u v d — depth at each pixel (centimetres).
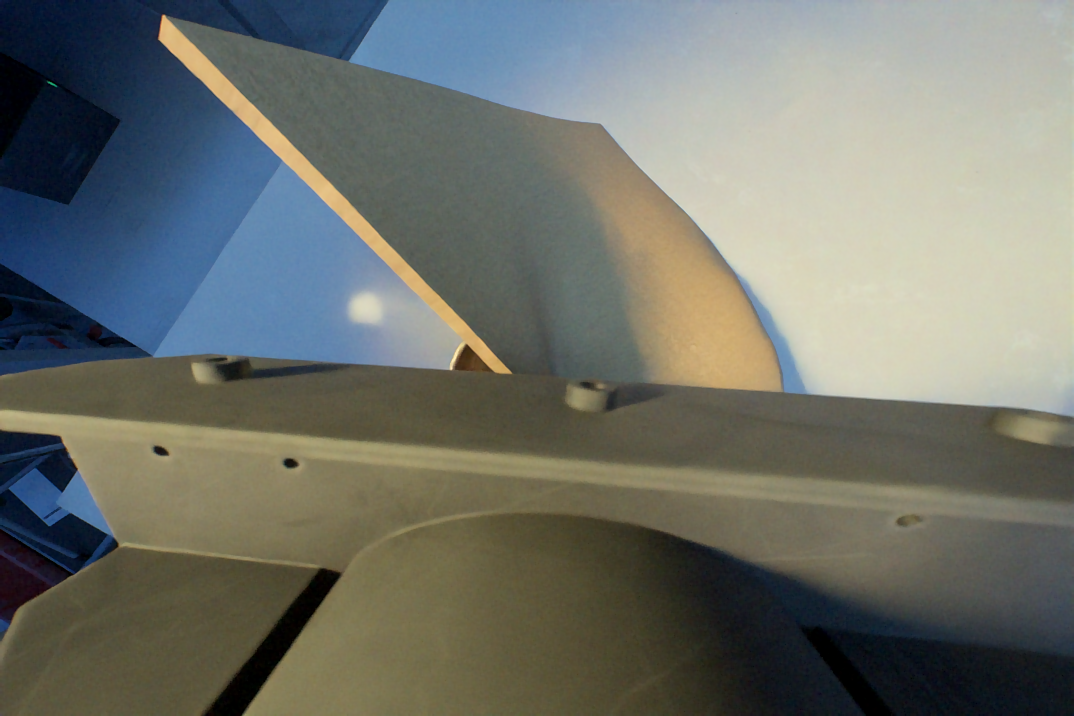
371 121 6.8
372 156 6.4
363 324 22.6
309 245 22.3
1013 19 16.6
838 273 19.0
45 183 73.4
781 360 19.9
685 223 18.0
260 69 5.1
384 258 6.1
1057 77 16.7
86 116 70.4
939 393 19.2
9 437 96.1
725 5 17.9
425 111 8.7
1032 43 16.6
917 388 19.3
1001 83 17.0
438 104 9.3
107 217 78.2
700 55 18.3
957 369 18.9
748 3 17.7
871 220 18.4
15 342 82.7
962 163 17.6
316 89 5.9
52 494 97.0
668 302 14.5
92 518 27.6
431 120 8.8
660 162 19.2
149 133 74.3
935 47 17.1
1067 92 16.7
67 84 74.9
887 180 18.1
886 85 17.5
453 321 6.8
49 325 89.7
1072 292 17.8
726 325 14.6
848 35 17.4
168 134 73.8
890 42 17.3
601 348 13.8
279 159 71.7
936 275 18.4
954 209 17.9
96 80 74.0
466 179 9.1
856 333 19.3
